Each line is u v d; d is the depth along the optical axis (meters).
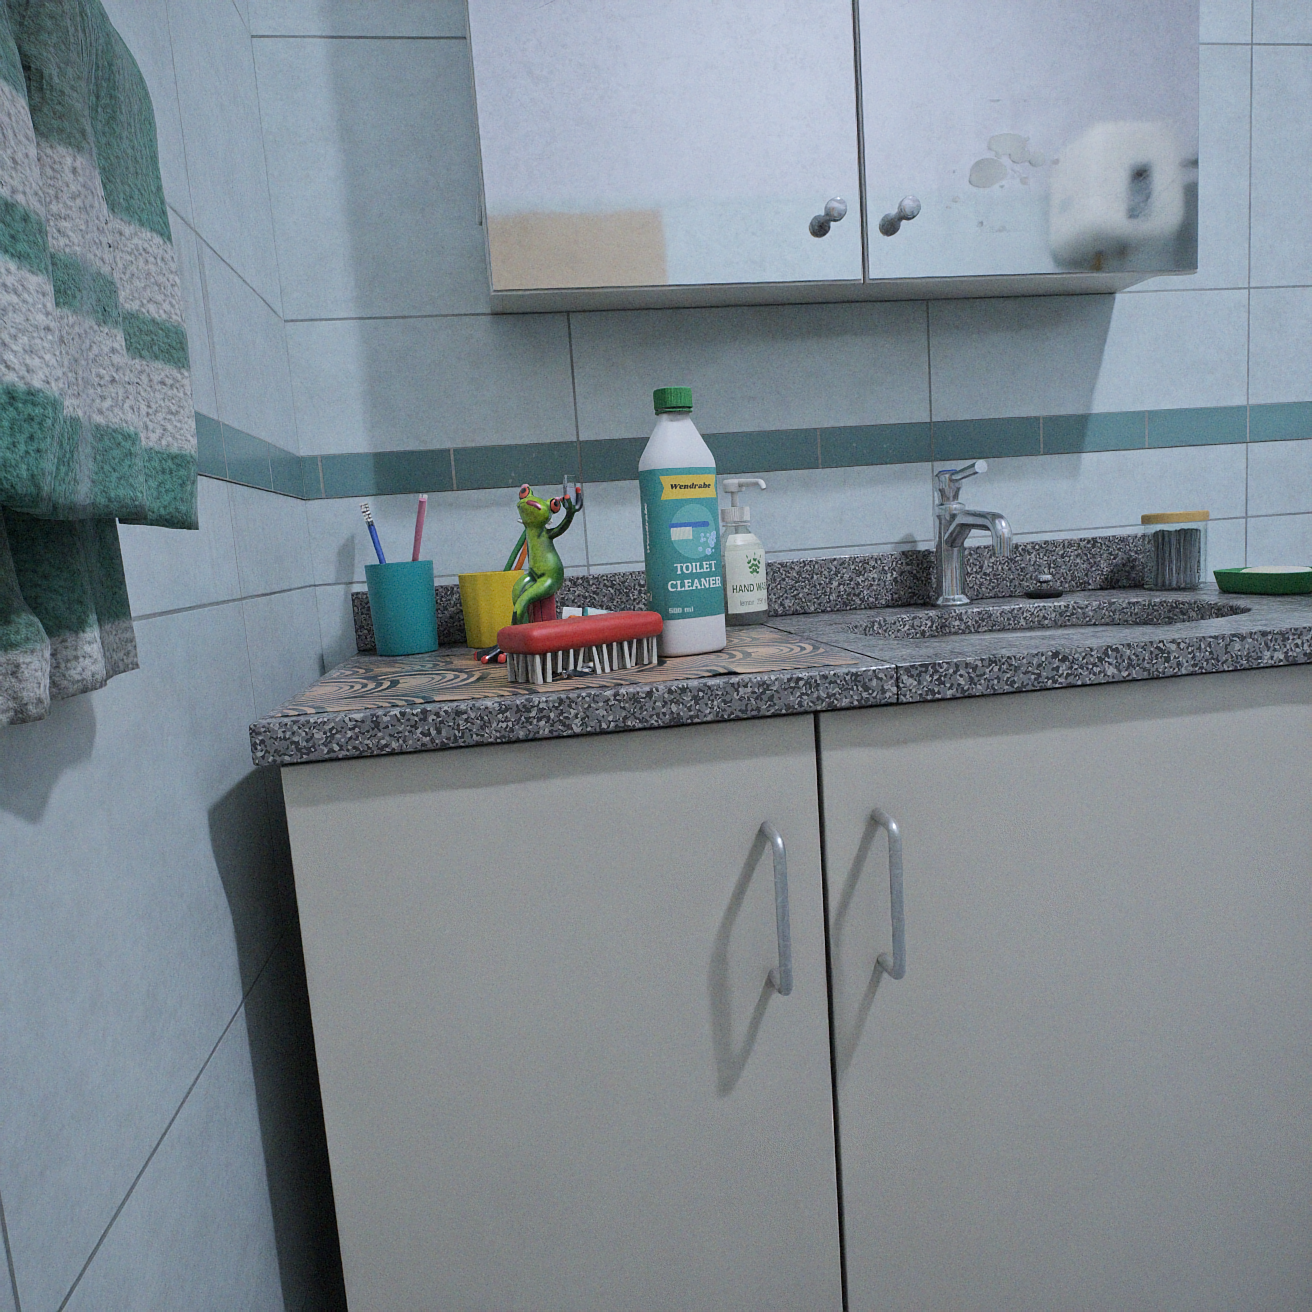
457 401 1.093
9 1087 0.397
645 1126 0.734
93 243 0.351
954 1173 0.782
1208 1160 0.819
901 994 0.755
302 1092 0.849
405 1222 0.713
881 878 0.740
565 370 1.108
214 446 0.754
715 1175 0.748
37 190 0.301
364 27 1.032
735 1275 0.761
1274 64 1.199
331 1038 0.687
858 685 0.702
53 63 0.334
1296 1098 0.826
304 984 0.889
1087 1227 0.808
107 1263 0.467
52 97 0.334
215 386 0.776
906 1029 0.759
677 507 0.810
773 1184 0.757
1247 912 0.796
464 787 0.681
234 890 0.711
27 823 0.430
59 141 0.335
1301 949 0.809
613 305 1.087
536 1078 0.715
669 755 0.702
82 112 0.344
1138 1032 0.793
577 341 1.106
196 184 0.773
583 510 1.130
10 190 0.288
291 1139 0.802
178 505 0.428
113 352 0.360
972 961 0.761
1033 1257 0.803
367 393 1.077
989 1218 0.792
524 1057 0.712
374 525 1.065
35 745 0.443
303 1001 0.880
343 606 1.100
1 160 0.285
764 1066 0.743
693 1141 0.742
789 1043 0.744
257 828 0.784
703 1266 0.756
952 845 0.746
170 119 0.722
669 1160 0.740
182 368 0.432
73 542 0.405
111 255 0.366
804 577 1.166
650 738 0.698
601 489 1.131
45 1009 0.431
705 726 0.703
